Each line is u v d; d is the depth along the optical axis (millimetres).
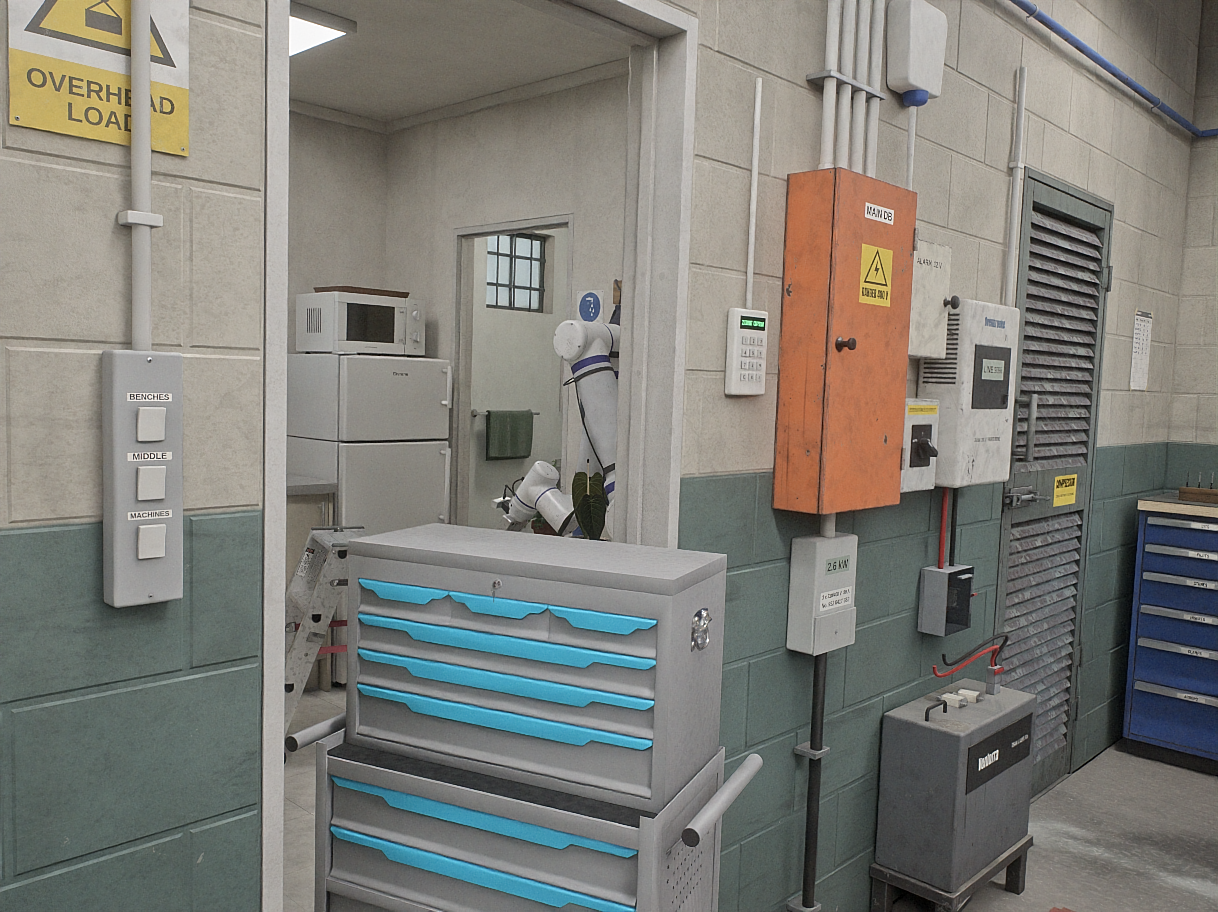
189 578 1242
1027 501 3153
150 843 1233
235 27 1228
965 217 2689
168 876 1252
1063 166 3152
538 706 1601
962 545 2843
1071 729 3639
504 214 4364
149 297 1154
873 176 2219
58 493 1124
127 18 1132
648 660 1509
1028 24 2877
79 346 1130
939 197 2573
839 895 2492
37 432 1104
